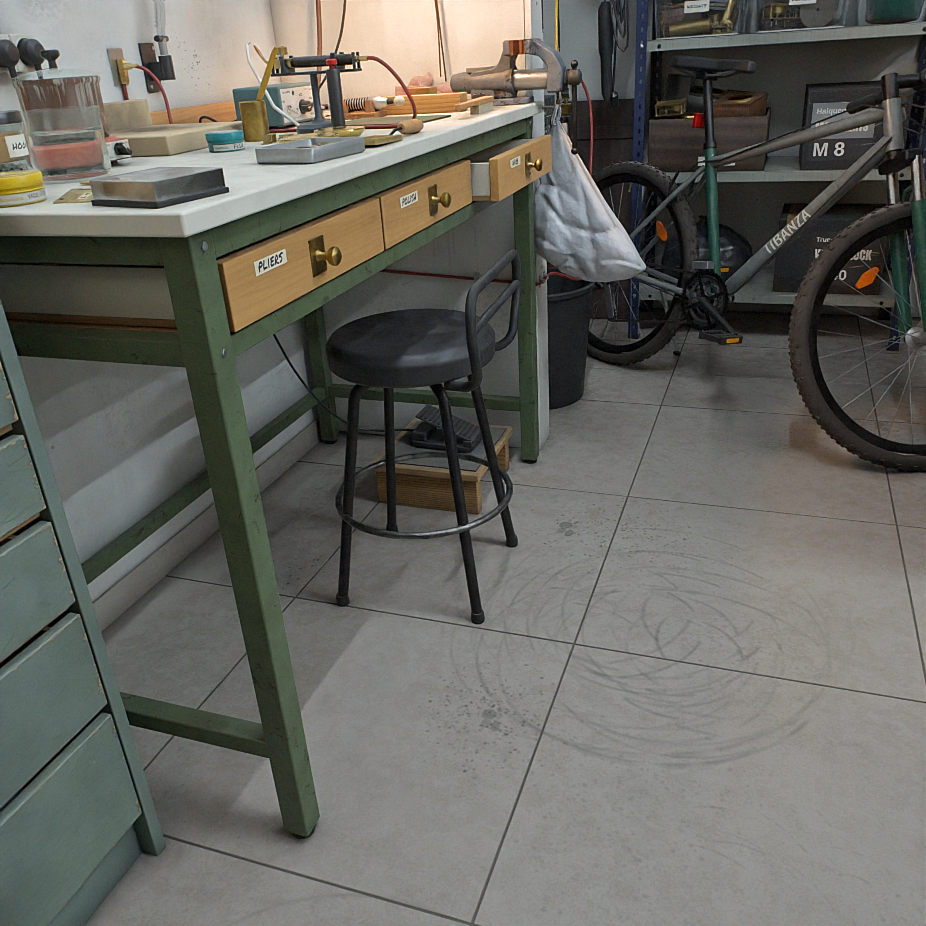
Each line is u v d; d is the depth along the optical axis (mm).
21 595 959
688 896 1129
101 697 1096
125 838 1210
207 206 853
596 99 3260
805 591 1717
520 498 2141
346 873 1194
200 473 2015
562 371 2588
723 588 1744
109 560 1675
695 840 1207
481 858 1202
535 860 1194
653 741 1380
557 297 2455
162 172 898
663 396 2680
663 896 1132
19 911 1001
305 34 2100
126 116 1511
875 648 1549
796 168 2835
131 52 1677
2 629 939
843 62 2942
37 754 1004
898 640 1565
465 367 1527
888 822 1213
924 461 2114
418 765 1366
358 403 1618
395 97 1782
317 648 1651
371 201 1227
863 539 1874
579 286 2692
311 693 1536
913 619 1617
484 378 2345
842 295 2915
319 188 1054
